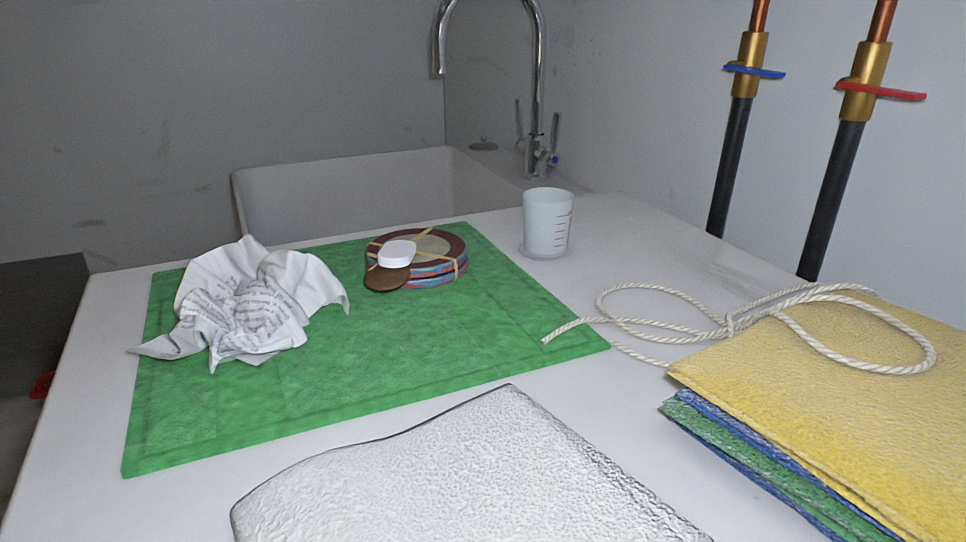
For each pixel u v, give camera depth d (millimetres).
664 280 572
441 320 500
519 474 329
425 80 1639
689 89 806
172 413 395
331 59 1518
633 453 364
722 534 311
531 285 556
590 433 380
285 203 1261
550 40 1108
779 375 355
